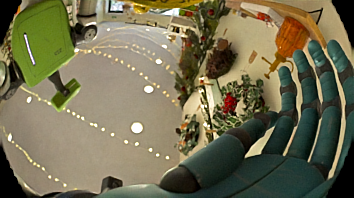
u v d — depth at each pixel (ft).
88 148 3.305
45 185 1.362
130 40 9.956
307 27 0.337
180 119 5.307
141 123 4.694
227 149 0.172
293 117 0.189
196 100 3.709
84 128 3.761
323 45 0.307
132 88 5.916
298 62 0.183
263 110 0.912
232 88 1.304
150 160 3.748
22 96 2.895
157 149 4.109
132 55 8.125
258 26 1.220
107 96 5.166
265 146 0.198
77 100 4.481
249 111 0.991
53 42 0.754
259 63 1.222
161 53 9.200
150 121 4.880
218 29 2.783
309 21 0.263
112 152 3.546
